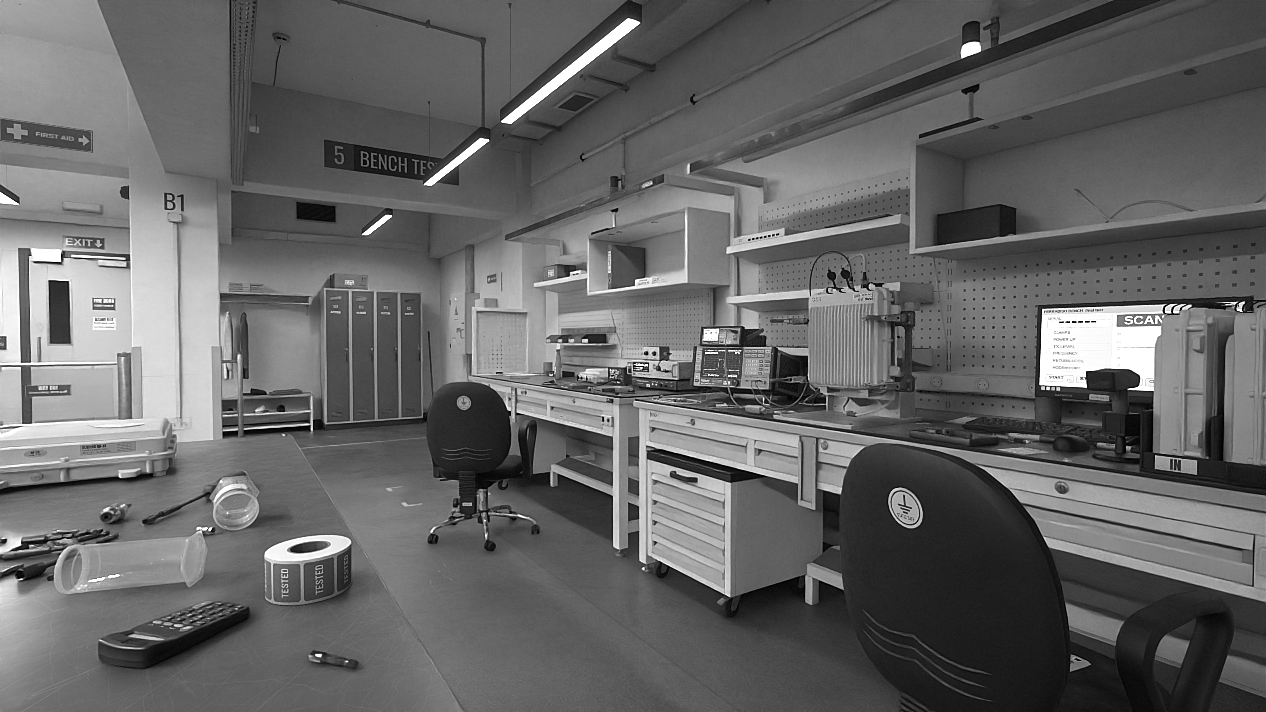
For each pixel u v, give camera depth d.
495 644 2.296
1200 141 1.882
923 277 2.621
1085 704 1.149
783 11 3.143
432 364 8.873
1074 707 1.140
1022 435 1.796
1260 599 1.198
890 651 1.200
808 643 2.303
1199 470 1.283
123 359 5.614
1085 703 1.152
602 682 2.041
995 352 2.378
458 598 2.705
